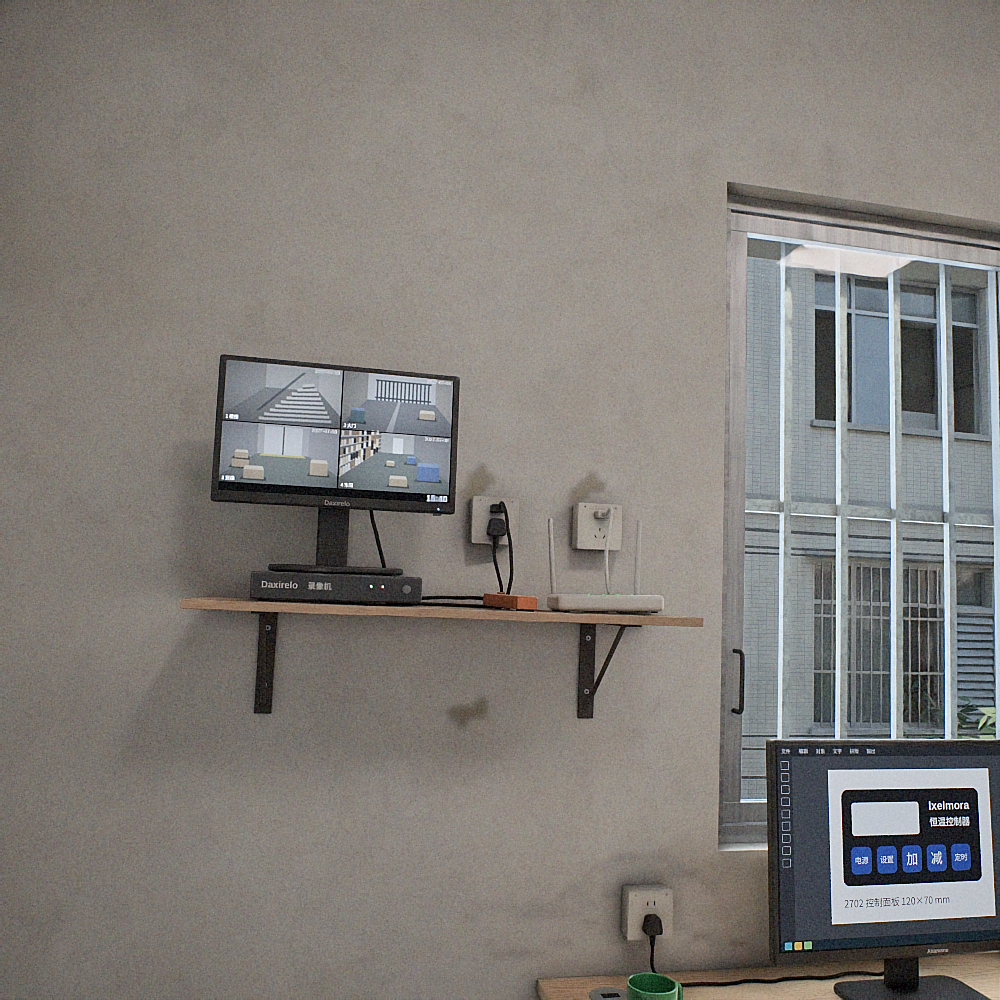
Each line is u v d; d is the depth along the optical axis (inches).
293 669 62.49
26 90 62.58
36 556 59.82
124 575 60.84
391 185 67.30
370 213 66.76
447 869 63.27
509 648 65.70
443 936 62.76
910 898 60.06
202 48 65.41
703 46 73.88
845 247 77.80
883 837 60.39
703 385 70.86
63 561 60.13
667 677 67.92
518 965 63.61
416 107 68.30
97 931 58.32
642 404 69.66
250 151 65.39
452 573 65.39
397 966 61.93
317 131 66.55
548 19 71.27
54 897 58.00
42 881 57.95
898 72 77.59
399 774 63.24
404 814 63.04
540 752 65.42
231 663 61.69
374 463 58.79
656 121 72.31
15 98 62.38
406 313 66.58
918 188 76.80
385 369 65.85
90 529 60.68
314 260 65.57
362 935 61.67
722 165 73.13
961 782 62.26
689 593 68.93
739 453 73.41
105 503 61.04
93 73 63.64
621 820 66.14
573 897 64.87
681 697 68.00
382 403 59.31
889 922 59.47
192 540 61.96
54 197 62.28
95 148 63.17
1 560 59.35
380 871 62.33
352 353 65.47
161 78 64.59
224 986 59.56
